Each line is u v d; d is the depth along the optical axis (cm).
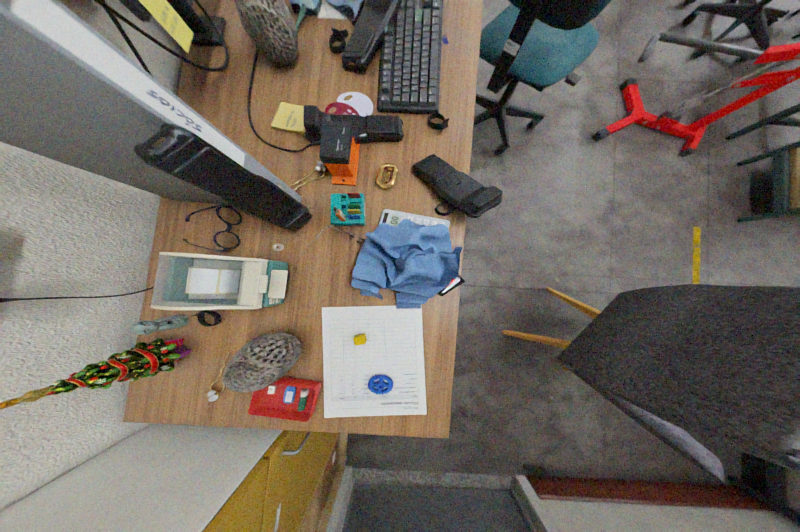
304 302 35.7
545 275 110.6
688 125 110.4
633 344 50.7
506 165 113.9
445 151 37.4
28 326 26.2
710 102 116.9
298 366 35.1
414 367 35.1
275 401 34.4
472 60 38.4
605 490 98.8
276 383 32.5
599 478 105.0
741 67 118.2
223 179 20.8
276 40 32.6
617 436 106.2
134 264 35.9
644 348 48.1
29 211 25.5
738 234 112.7
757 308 37.8
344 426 34.6
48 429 28.4
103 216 31.7
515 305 109.6
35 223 25.9
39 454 27.9
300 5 37.1
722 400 31.9
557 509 90.1
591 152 114.7
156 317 35.4
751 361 32.9
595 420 106.6
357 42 35.3
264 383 27.4
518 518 91.6
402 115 37.7
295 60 38.2
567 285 110.4
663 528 85.0
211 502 27.4
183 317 34.8
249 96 37.4
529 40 71.9
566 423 106.4
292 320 35.5
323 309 35.4
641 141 115.3
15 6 9.6
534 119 109.5
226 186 21.6
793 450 24.4
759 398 29.2
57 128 17.8
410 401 34.7
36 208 25.9
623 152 114.8
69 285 29.1
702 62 118.2
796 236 112.9
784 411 26.8
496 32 71.7
